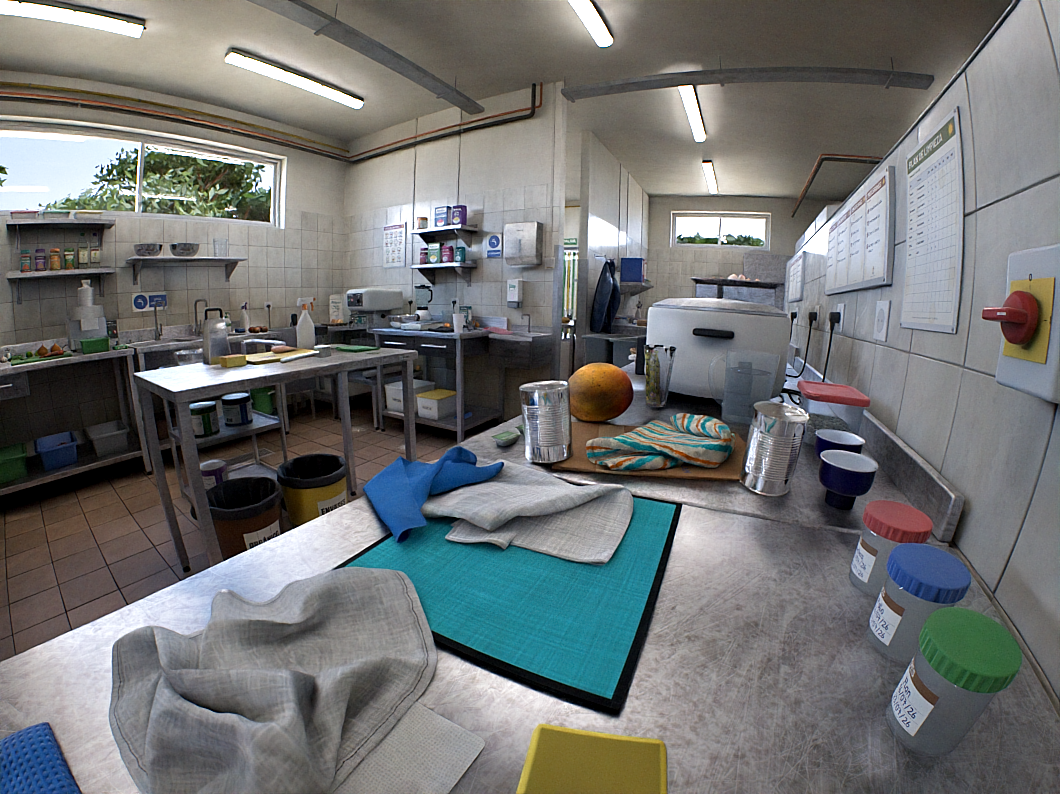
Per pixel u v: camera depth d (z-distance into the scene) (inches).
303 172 146.67
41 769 3.52
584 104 130.74
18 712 4.54
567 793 5.48
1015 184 10.10
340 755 6.78
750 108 117.61
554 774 5.86
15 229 63.08
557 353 135.01
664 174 204.36
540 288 132.01
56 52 51.50
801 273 69.00
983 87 10.74
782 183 190.66
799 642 10.07
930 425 18.35
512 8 78.40
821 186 182.93
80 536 58.73
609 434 29.52
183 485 70.61
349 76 105.92
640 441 24.10
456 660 10.05
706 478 22.09
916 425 20.21
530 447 24.39
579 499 17.70
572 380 32.31
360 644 10.17
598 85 108.27
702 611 11.93
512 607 12.10
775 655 9.73
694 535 16.54
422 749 7.28
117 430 93.32
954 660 5.37
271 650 9.21
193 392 41.31
